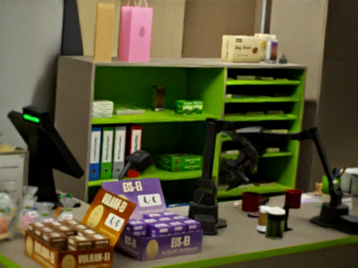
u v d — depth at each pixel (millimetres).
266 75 6242
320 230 3880
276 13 6547
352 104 6458
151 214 3472
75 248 3035
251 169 4207
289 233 3795
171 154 5847
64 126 5387
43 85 5715
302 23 6337
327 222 3960
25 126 3887
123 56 5362
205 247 3495
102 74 5614
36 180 3883
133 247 3283
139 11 5341
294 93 6203
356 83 6447
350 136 6503
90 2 5934
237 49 5846
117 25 6091
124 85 5726
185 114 5704
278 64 6046
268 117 6024
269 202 4351
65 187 5404
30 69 5612
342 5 6229
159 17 6079
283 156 6314
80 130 5238
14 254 3205
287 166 6285
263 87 6435
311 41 6273
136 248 3268
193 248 3390
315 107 6268
